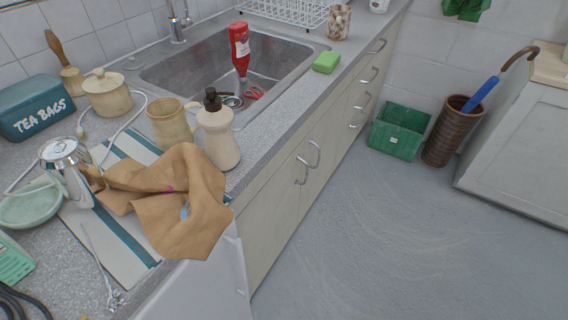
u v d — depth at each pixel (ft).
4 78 2.244
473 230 5.090
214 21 3.716
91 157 1.578
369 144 6.458
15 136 2.041
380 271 4.535
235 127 2.252
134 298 1.411
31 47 2.314
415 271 4.549
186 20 3.203
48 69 2.472
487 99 5.432
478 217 5.282
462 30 4.983
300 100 2.552
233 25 3.236
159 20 3.194
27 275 1.439
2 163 1.949
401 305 4.193
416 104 6.213
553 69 3.889
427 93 5.950
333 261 4.629
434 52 5.419
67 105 2.275
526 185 4.790
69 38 2.517
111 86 2.181
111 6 2.711
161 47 3.173
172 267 1.599
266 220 3.092
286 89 2.662
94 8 2.595
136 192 1.746
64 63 2.387
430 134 5.910
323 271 4.512
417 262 4.653
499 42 4.816
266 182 2.685
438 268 4.593
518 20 4.526
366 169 6.040
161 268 1.511
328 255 4.698
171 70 3.122
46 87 2.126
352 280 4.426
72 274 1.448
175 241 1.518
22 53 2.279
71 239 1.579
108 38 2.799
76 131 2.139
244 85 3.719
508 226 5.165
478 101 4.761
